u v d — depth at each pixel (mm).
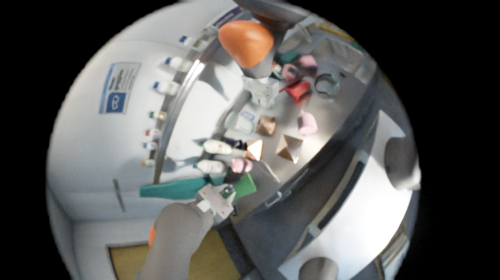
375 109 383
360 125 643
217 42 204
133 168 689
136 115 437
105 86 167
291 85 429
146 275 123
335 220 374
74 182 296
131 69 208
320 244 412
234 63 445
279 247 1453
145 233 1174
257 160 679
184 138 758
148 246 1133
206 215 313
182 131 705
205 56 246
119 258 749
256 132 644
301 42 286
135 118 447
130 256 879
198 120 697
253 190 687
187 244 191
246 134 730
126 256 839
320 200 1100
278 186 589
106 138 389
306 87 377
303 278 347
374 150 219
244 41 115
